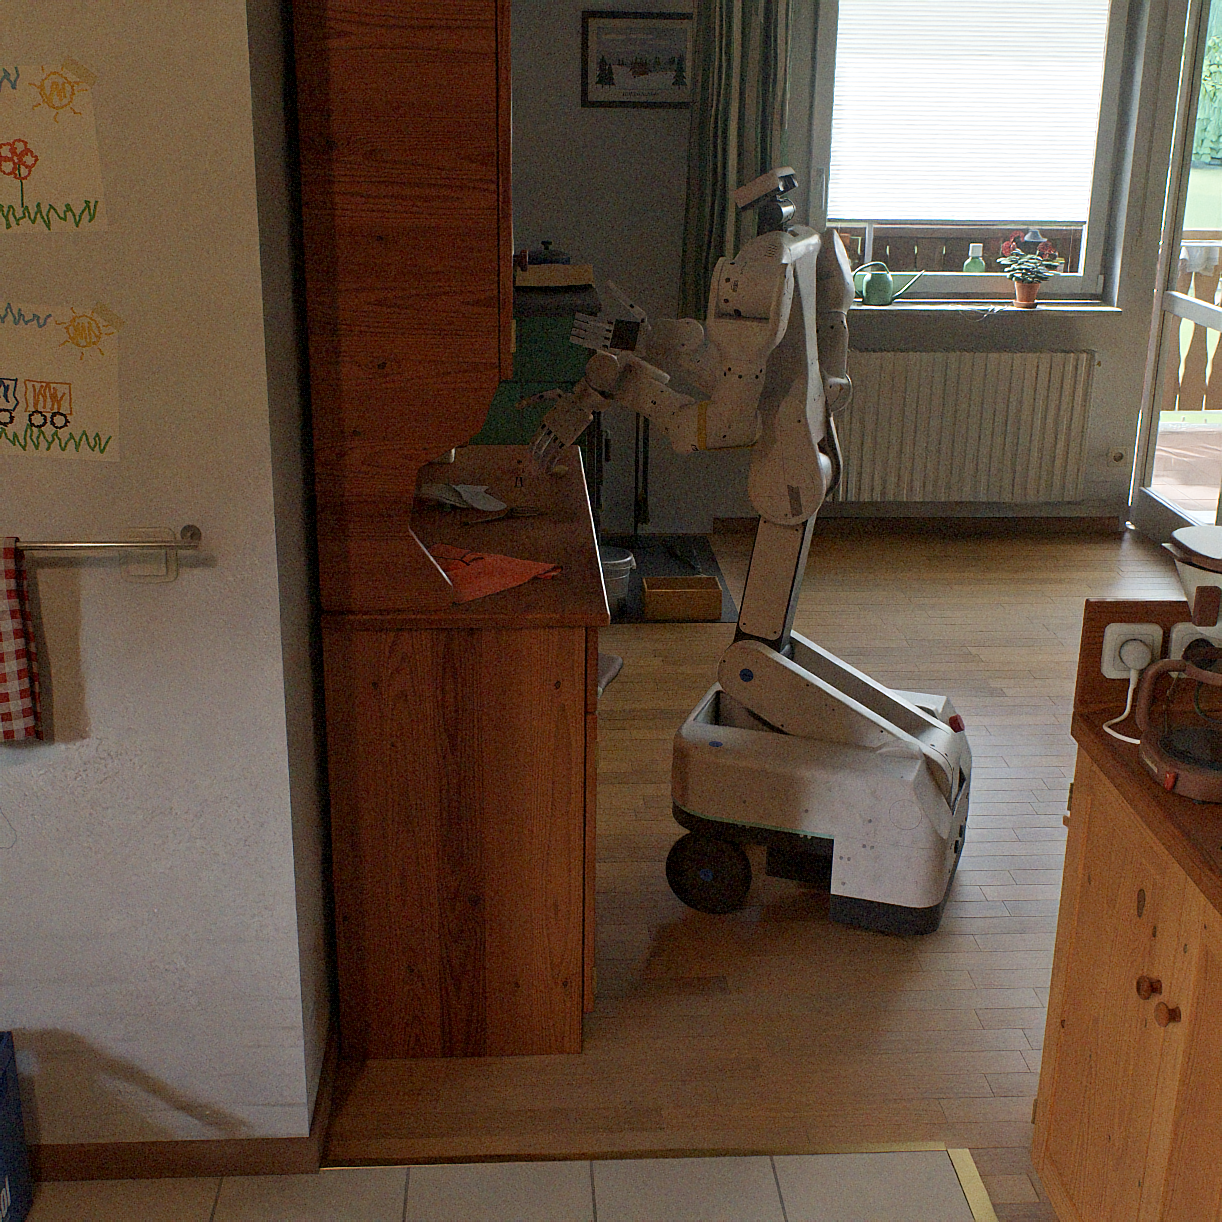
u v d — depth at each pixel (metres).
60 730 2.394
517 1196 2.609
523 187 5.820
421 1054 2.960
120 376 2.234
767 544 3.379
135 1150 2.620
